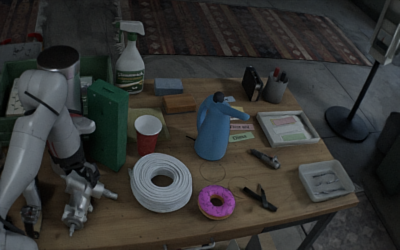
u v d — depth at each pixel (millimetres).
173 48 3006
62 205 880
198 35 3259
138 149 1052
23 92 595
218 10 3767
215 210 931
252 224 961
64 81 618
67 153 727
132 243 849
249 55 3167
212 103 1030
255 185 1067
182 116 1231
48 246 783
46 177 932
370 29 4504
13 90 1035
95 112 896
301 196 1067
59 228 829
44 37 2806
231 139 1193
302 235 1871
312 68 3250
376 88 3269
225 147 1098
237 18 3708
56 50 762
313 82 3065
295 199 1054
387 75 3556
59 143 699
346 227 1953
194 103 1237
